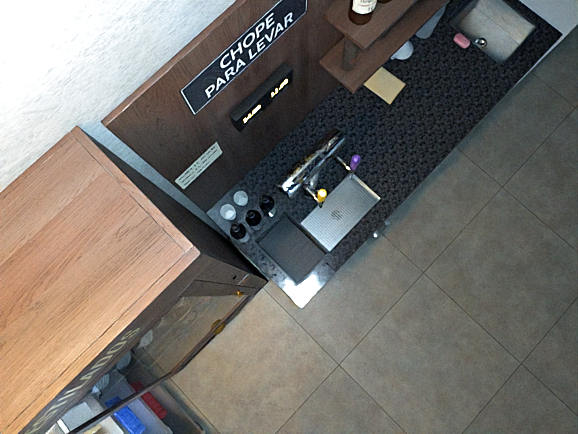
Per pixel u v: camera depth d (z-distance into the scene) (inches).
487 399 107.06
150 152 48.41
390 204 80.33
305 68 65.40
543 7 90.45
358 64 67.15
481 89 84.53
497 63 85.56
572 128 120.58
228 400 108.10
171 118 46.51
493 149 119.78
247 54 48.83
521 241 114.62
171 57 40.76
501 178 118.11
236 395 108.30
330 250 78.89
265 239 79.05
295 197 80.92
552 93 122.74
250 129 66.57
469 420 106.19
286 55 56.92
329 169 81.87
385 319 111.29
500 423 105.93
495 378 108.00
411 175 81.35
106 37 32.96
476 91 84.47
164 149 50.37
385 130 83.21
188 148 54.99
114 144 44.07
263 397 108.09
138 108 40.67
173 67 40.15
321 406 107.44
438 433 105.74
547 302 111.41
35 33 28.17
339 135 64.78
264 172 81.99
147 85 39.60
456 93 84.46
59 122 35.79
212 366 109.78
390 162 81.93
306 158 64.34
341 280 113.45
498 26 93.95
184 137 51.98
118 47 34.66
